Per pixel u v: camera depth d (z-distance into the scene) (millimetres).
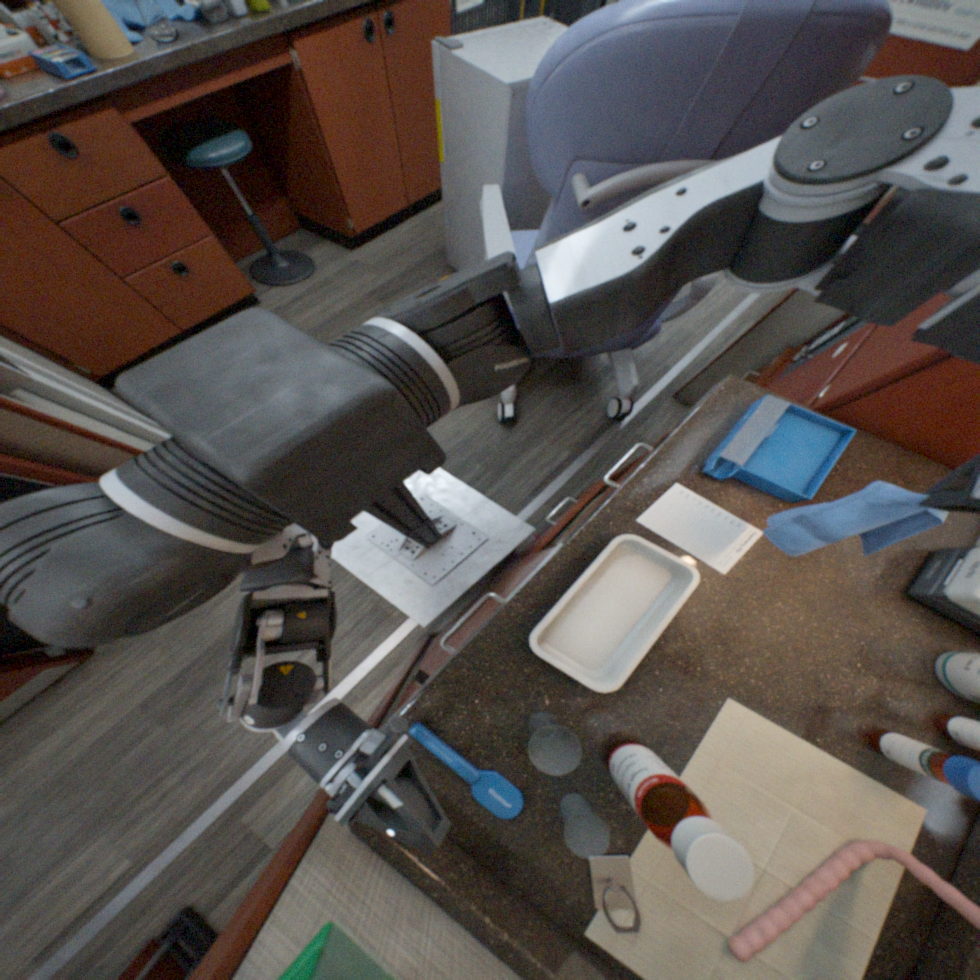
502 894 330
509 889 340
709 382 1455
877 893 343
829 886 334
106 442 744
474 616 750
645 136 631
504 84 1044
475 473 1487
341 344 208
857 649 425
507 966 286
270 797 1080
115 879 1010
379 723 510
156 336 1559
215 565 198
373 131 1569
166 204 1270
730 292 1888
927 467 515
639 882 346
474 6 1824
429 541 811
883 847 337
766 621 436
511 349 243
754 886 345
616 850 355
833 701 404
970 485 226
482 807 367
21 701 1126
